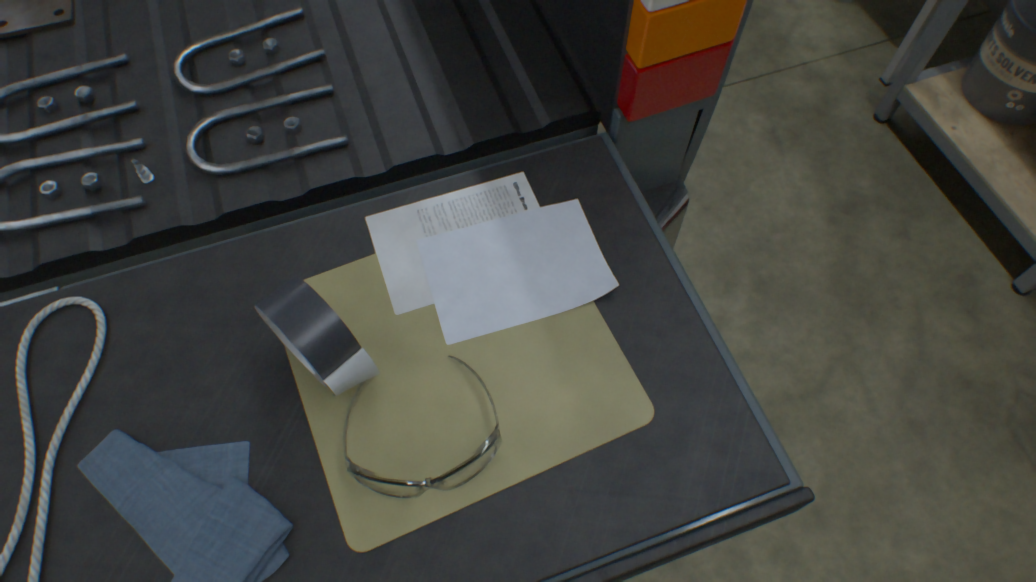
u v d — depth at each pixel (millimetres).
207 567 660
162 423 740
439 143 933
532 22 1038
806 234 1929
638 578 1501
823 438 1649
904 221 1949
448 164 943
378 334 787
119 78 986
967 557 1518
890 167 2042
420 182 954
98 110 940
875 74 2225
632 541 679
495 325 791
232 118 949
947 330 1784
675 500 698
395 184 940
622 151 971
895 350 1758
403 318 797
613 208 873
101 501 700
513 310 800
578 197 881
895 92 2022
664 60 823
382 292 813
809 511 1567
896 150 2073
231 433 734
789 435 1652
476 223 859
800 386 1712
